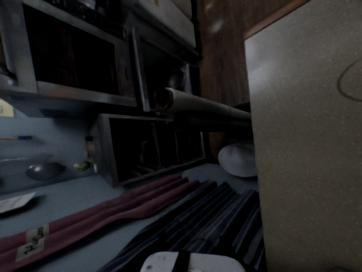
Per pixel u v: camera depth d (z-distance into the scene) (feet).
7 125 2.586
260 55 0.509
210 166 3.549
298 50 0.427
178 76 3.940
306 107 0.431
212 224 1.121
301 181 0.465
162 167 2.776
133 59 2.591
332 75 0.381
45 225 1.213
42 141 2.923
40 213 1.682
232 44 3.253
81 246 1.085
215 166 3.508
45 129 2.968
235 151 2.068
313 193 0.446
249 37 0.534
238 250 0.823
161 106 0.979
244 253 0.915
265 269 0.939
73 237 1.098
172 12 2.984
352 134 0.368
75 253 1.020
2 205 1.789
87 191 2.345
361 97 0.349
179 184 2.145
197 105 1.028
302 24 0.413
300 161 0.460
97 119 2.196
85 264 0.920
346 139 0.377
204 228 1.158
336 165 0.398
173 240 0.998
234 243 0.963
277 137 0.502
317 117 0.415
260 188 0.574
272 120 0.507
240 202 1.377
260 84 0.521
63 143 3.179
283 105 0.475
